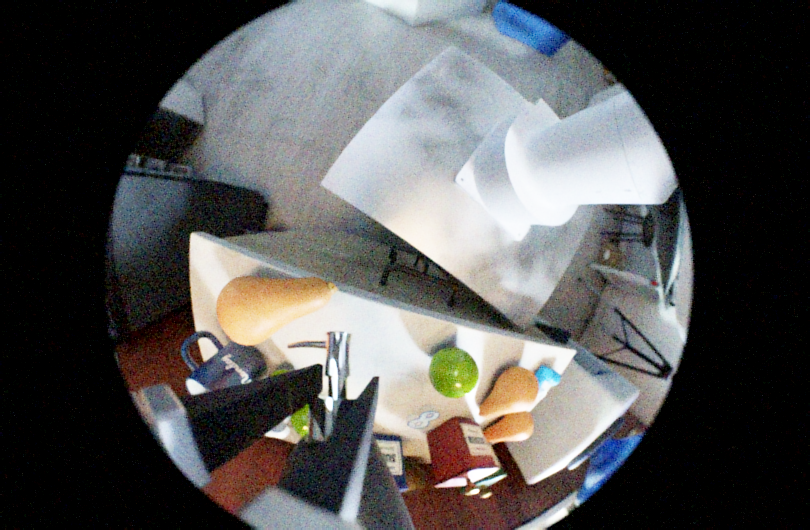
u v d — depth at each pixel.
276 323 0.137
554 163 0.098
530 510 0.156
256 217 0.751
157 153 0.441
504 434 0.226
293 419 0.169
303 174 0.845
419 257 0.527
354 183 0.198
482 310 0.340
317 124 0.770
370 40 0.597
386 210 0.209
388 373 0.210
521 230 0.220
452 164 0.198
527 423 0.211
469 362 0.161
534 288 0.251
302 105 0.721
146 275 0.228
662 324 0.508
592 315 1.283
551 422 0.267
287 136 0.770
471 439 0.206
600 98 0.549
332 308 0.183
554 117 0.117
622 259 0.925
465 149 0.193
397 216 0.212
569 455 0.174
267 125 0.729
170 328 0.321
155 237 0.241
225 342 0.188
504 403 0.181
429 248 0.224
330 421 0.065
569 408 0.245
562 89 0.694
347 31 0.548
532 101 0.756
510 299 0.252
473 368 0.157
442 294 0.352
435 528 0.150
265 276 0.169
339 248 0.430
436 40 0.611
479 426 0.248
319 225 0.927
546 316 1.204
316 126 0.773
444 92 0.169
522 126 0.122
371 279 0.285
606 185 0.067
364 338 0.195
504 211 0.182
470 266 0.234
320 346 0.104
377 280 0.291
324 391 0.215
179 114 0.376
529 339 0.227
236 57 0.465
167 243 0.292
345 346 0.098
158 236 0.252
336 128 0.789
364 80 0.707
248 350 0.176
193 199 0.349
